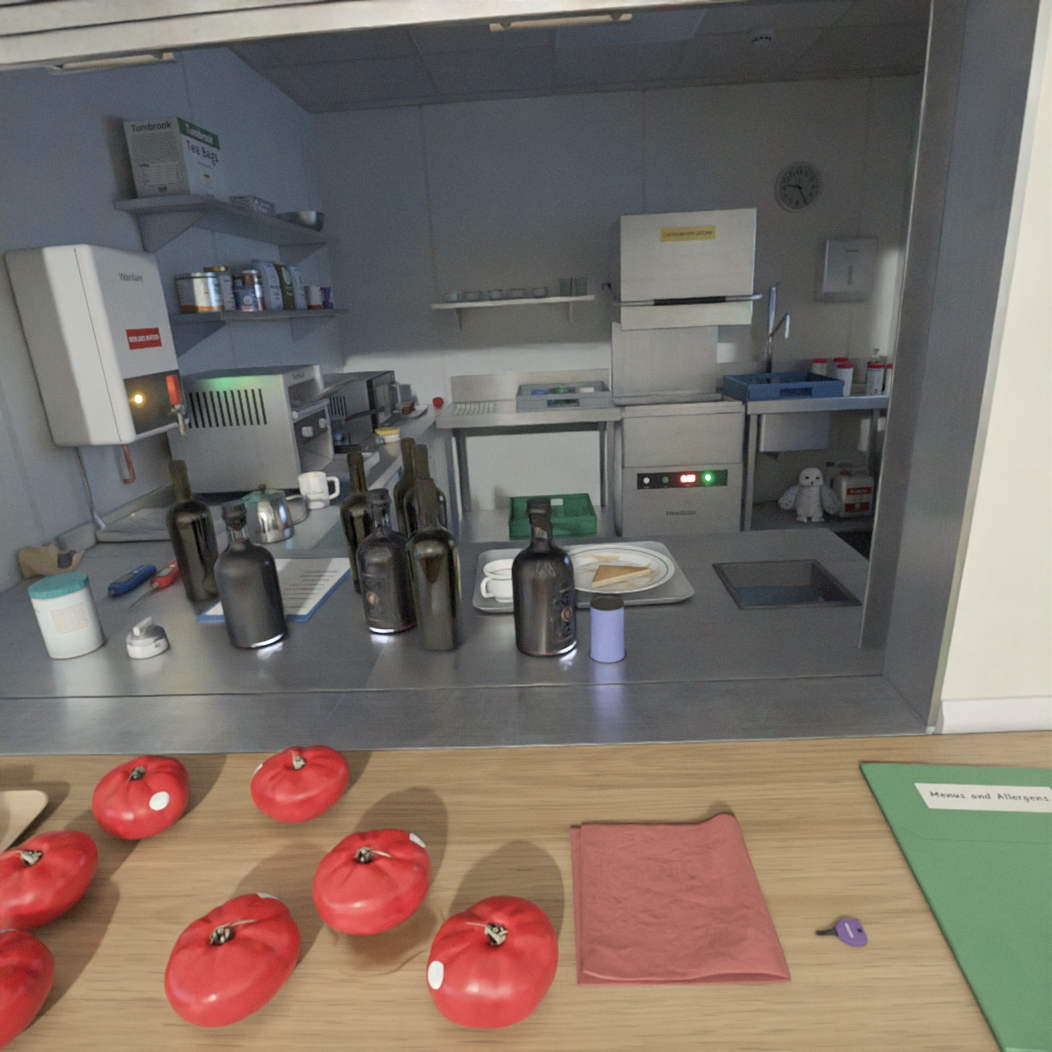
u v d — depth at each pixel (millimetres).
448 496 3945
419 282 3892
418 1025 524
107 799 713
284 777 723
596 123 3591
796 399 3359
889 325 3880
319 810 724
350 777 817
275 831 735
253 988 510
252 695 1006
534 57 2994
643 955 567
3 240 1516
